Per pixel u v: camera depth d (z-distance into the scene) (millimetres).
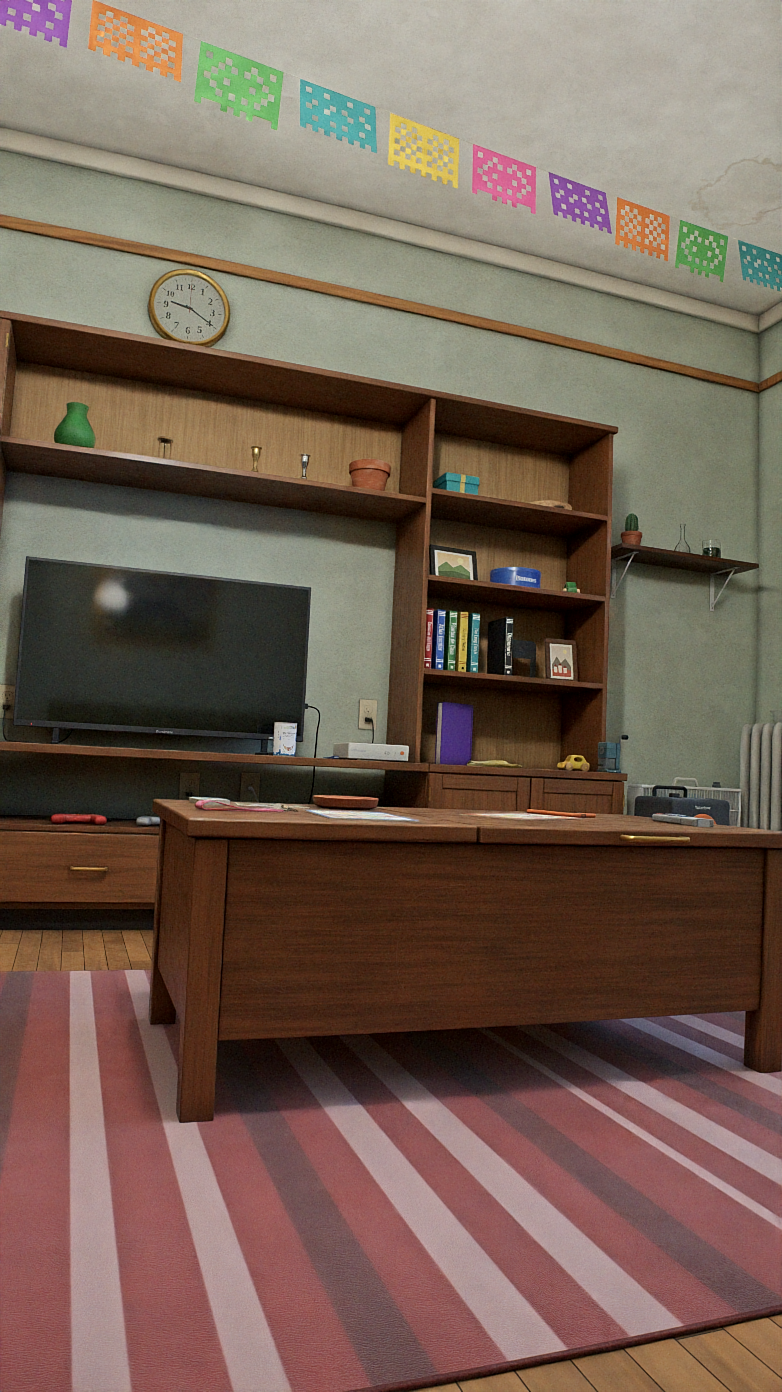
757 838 1645
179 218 3359
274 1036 1359
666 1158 1250
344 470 3509
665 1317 866
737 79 2762
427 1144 1269
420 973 1441
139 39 2297
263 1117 1339
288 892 1378
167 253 3317
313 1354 789
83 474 3120
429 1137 1294
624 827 1616
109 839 2727
